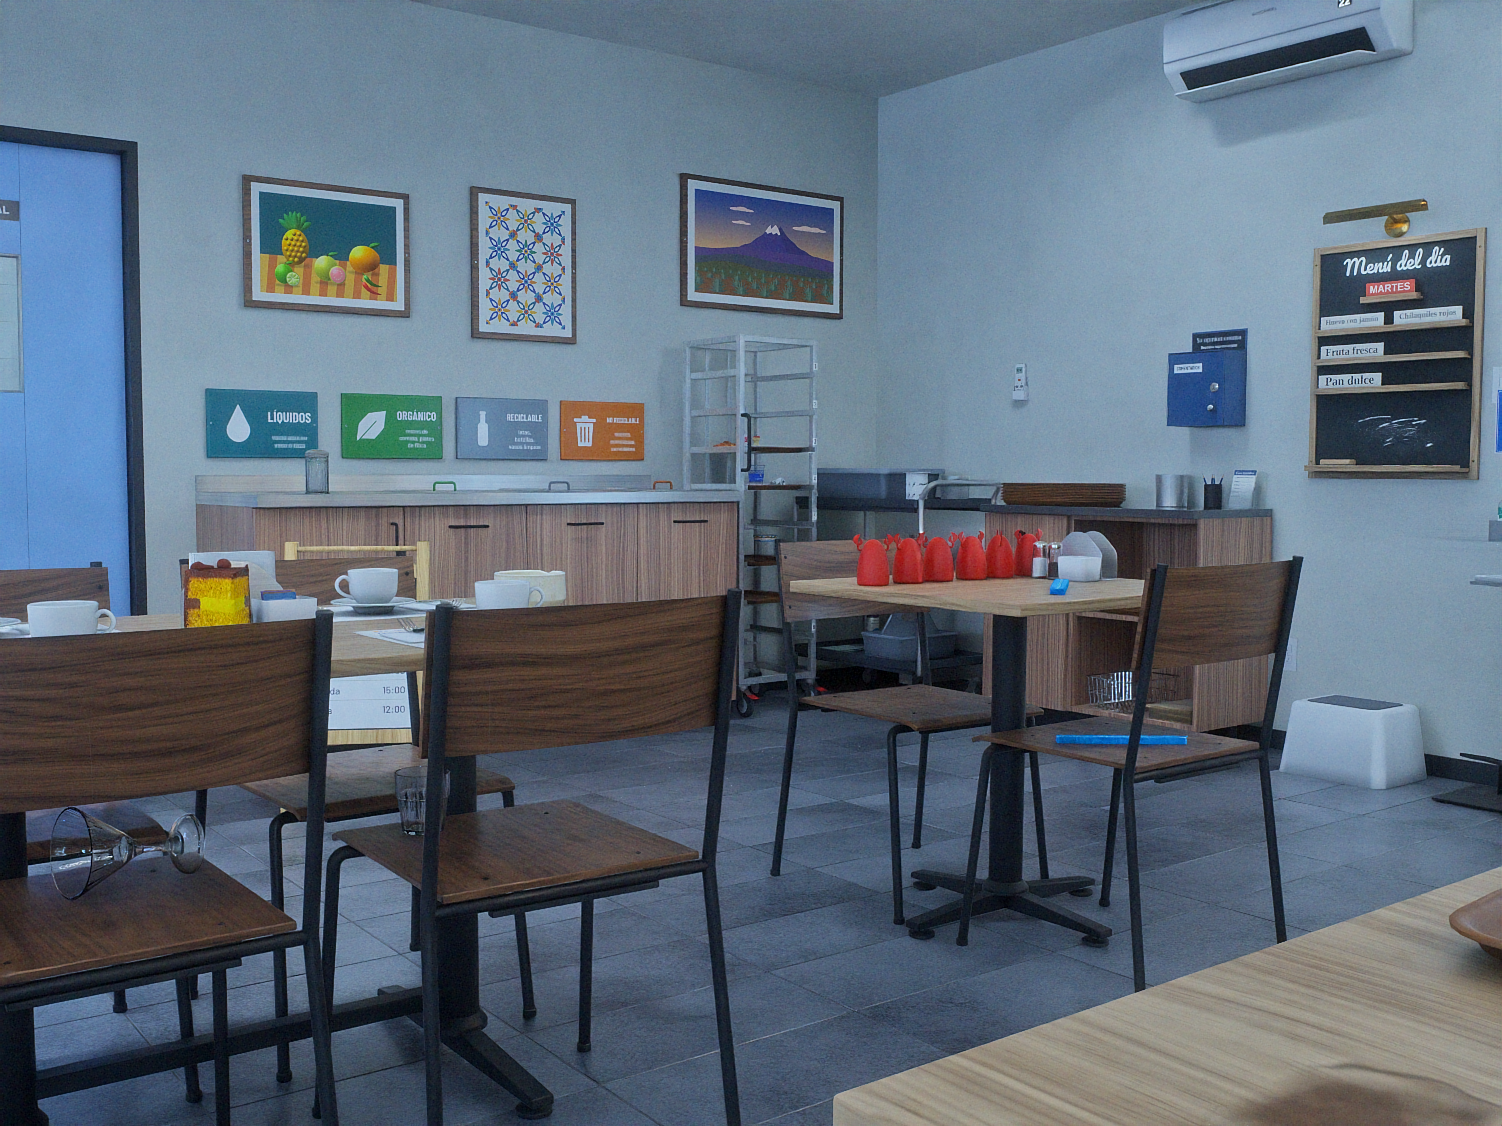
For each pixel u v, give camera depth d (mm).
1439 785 4605
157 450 4926
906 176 6652
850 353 6767
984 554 3341
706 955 2984
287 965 2907
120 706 1570
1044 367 6037
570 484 5882
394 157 5375
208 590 1972
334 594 2854
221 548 4793
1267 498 5218
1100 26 5656
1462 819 4151
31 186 4689
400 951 2998
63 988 1600
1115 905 3332
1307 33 4798
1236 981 710
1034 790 3460
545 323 5768
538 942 3061
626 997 2743
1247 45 4980
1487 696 4603
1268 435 5204
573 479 5889
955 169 6401
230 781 1672
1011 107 6123
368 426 5356
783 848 3834
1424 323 4665
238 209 5042
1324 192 4988
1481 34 4528
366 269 5310
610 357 5987
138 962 1654
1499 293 4521
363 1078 2367
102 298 4842
